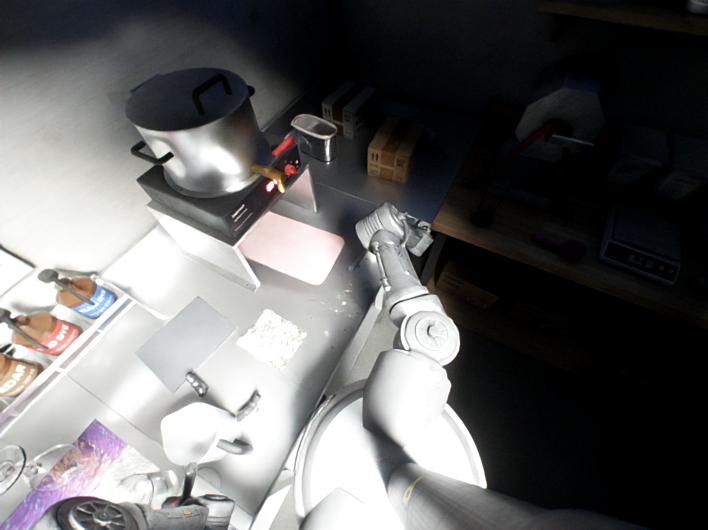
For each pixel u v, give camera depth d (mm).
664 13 701
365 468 324
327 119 1193
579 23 919
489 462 1368
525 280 1452
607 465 1354
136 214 812
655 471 1339
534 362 1603
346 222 977
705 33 679
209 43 806
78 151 643
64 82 580
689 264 867
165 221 780
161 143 564
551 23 948
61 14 541
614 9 719
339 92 1180
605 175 1031
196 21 754
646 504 1278
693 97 926
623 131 986
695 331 912
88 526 243
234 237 691
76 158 644
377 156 1011
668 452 1376
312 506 330
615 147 1003
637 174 974
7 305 638
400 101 1354
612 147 1031
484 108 1237
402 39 1182
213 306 824
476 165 1113
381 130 1041
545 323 1450
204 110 560
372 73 1345
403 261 495
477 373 1578
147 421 674
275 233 954
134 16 637
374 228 543
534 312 1419
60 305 679
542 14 942
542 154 887
